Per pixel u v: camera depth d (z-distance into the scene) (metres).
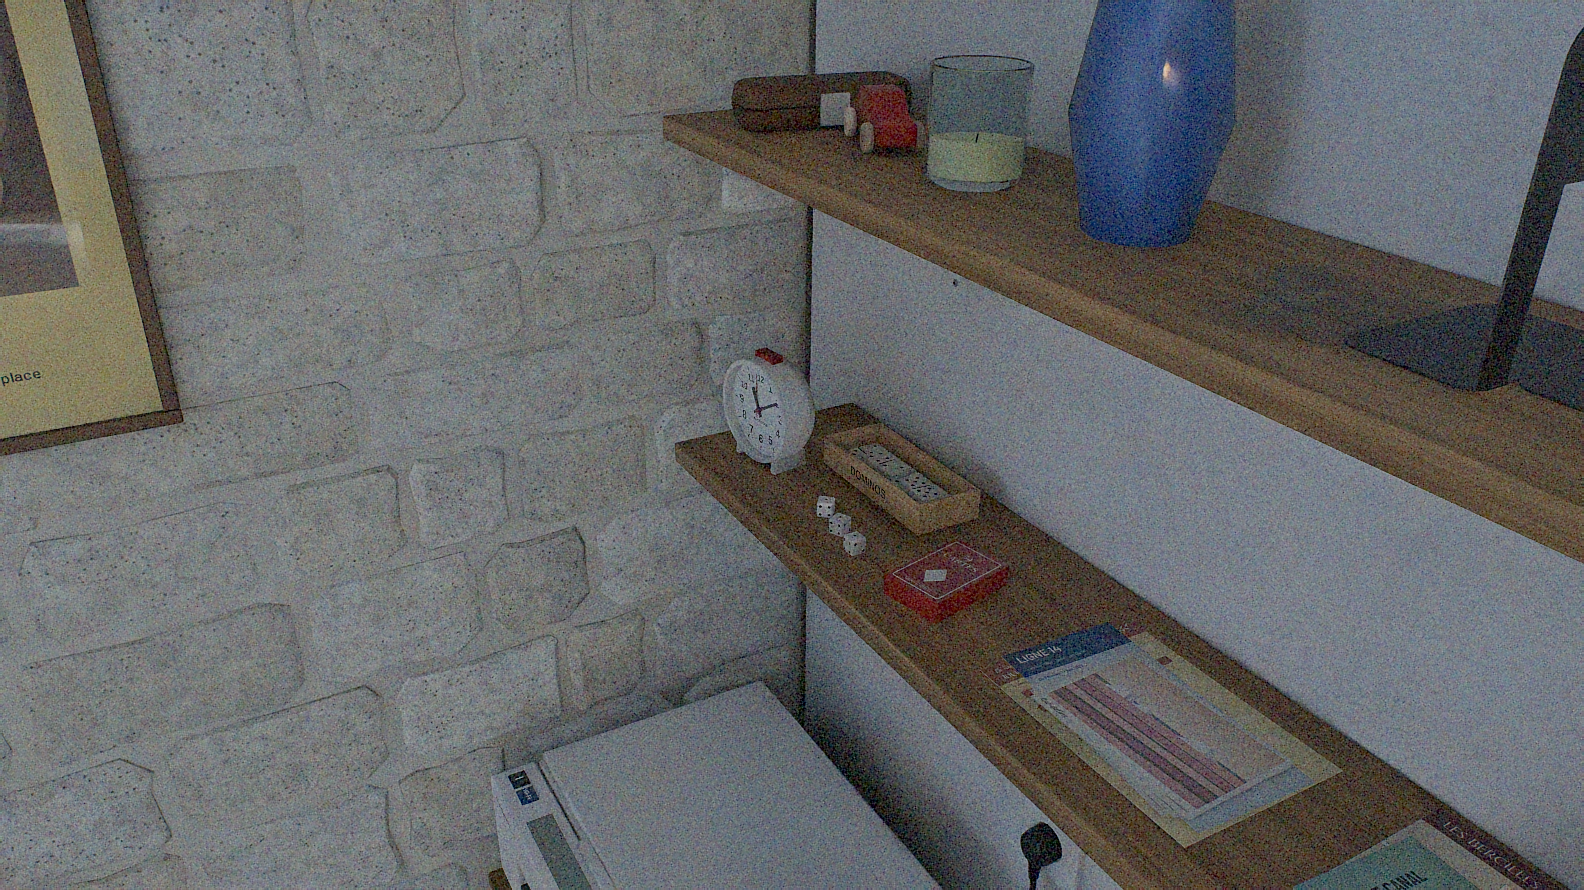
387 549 1.282
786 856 1.274
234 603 1.229
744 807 1.339
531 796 1.367
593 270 1.268
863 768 1.553
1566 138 0.505
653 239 1.299
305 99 1.075
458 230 1.182
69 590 1.134
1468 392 0.552
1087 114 0.731
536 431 1.321
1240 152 0.833
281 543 1.226
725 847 1.285
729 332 1.385
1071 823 0.788
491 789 1.472
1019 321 1.083
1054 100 0.984
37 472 1.091
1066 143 0.982
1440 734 0.790
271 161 1.085
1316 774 0.818
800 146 1.010
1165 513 0.971
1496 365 0.548
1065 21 0.954
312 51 1.066
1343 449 0.543
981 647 0.949
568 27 1.158
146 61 0.998
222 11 1.010
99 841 1.244
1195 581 0.957
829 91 1.059
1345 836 0.768
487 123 1.163
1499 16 0.662
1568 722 0.712
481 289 1.216
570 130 1.208
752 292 1.378
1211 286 0.687
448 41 1.111
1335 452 0.816
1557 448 0.500
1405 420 0.524
